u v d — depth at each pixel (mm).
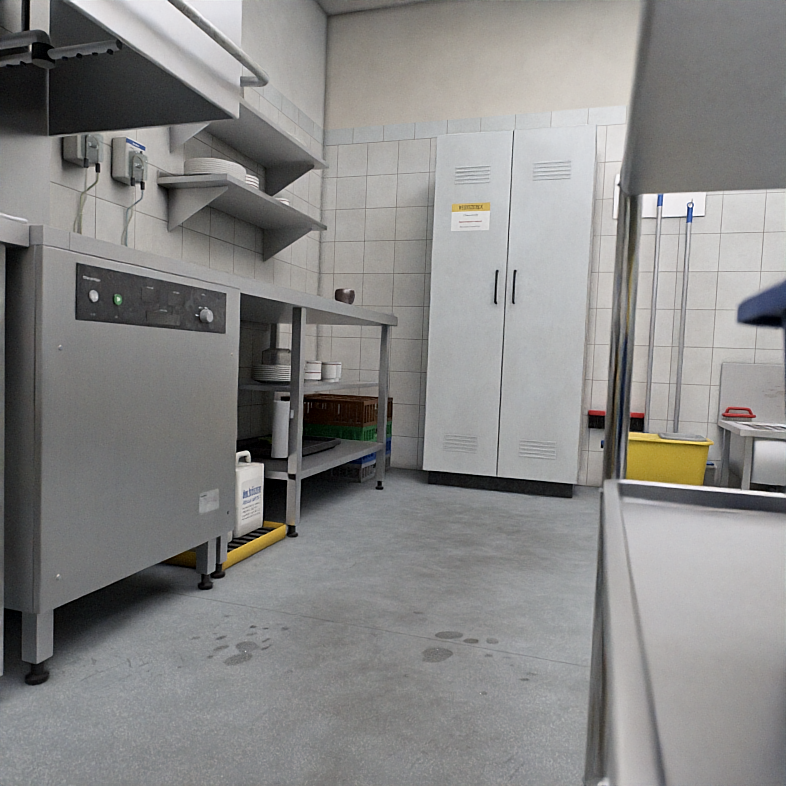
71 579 1240
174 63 1463
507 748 1087
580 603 1772
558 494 3227
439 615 1649
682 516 589
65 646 1395
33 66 1868
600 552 677
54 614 1560
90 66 1863
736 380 3293
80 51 1486
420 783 987
